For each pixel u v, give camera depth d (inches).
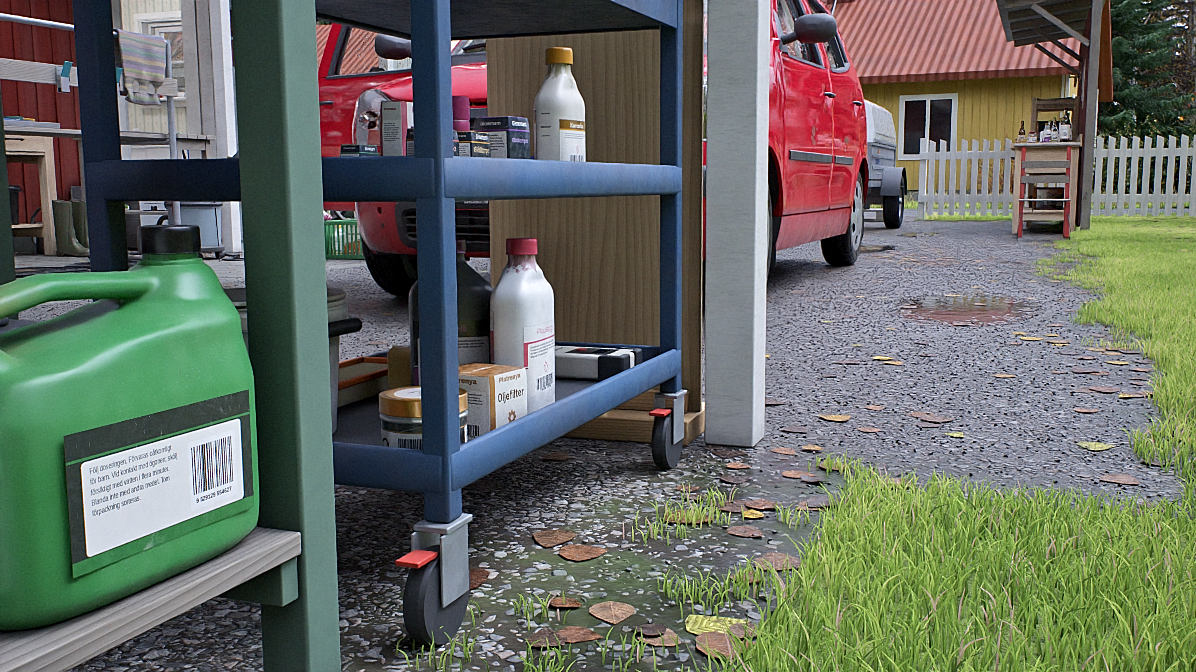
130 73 246.12
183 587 32.77
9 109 309.36
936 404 93.30
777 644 39.26
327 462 39.11
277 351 37.41
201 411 33.61
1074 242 339.73
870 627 45.10
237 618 47.94
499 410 50.50
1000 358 117.45
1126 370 109.66
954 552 53.47
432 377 44.11
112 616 30.55
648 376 66.82
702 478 70.22
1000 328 141.48
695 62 78.63
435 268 43.45
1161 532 58.14
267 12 35.88
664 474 71.23
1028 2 383.51
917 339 131.63
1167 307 153.90
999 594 47.94
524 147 51.39
